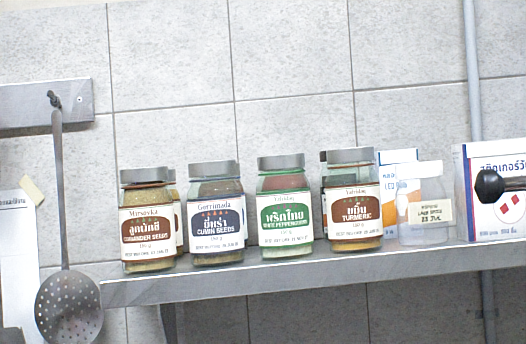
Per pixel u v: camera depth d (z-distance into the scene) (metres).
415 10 1.266
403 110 1.262
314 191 1.254
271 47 1.254
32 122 1.218
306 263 0.971
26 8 1.235
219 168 1.003
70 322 1.183
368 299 1.255
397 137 1.261
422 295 1.260
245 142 1.249
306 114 1.255
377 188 1.015
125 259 1.001
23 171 1.232
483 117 1.269
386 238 1.157
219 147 1.247
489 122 1.269
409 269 0.977
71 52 1.238
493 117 1.270
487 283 1.244
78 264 1.234
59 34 1.237
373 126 1.260
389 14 1.264
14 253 1.226
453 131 1.266
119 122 1.240
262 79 1.252
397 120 1.262
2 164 1.230
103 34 1.241
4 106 1.216
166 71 1.245
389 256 0.976
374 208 1.007
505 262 0.983
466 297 1.263
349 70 1.259
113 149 1.239
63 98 1.220
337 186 1.006
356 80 1.259
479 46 1.270
